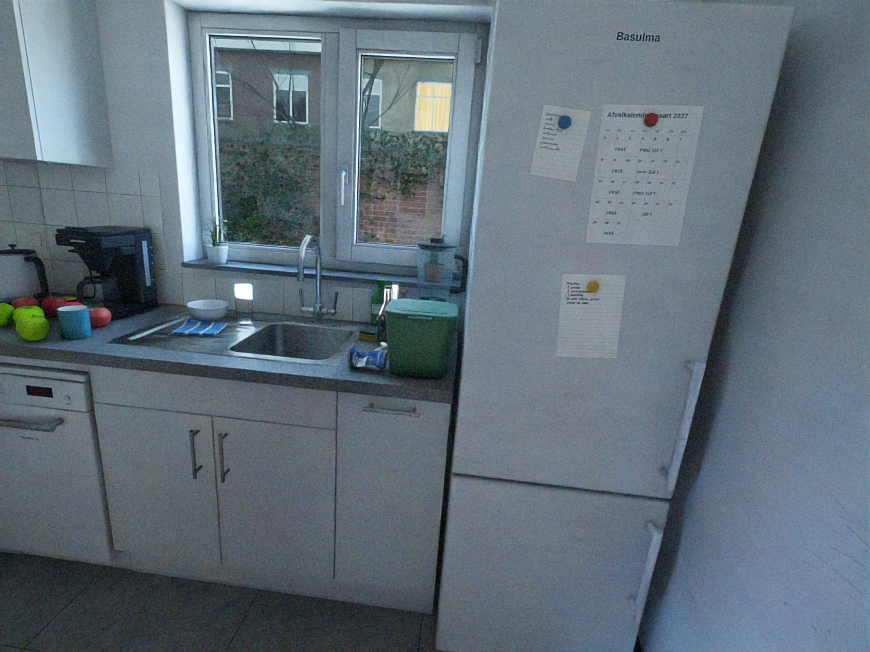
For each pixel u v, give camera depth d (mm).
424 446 1330
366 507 1408
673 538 1309
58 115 1536
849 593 736
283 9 1665
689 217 1000
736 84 925
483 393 1160
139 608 1515
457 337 1738
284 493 1425
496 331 1113
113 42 1673
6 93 1431
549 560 1273
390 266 1920
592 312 1076
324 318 1869
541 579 1293
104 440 1442
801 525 848
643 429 1142
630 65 935
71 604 1512
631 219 1013
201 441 1406
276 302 1871
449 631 1377
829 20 896
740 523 1021
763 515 950
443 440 1319
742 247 1110
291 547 1479
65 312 1381
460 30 1661
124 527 1528
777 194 1001
